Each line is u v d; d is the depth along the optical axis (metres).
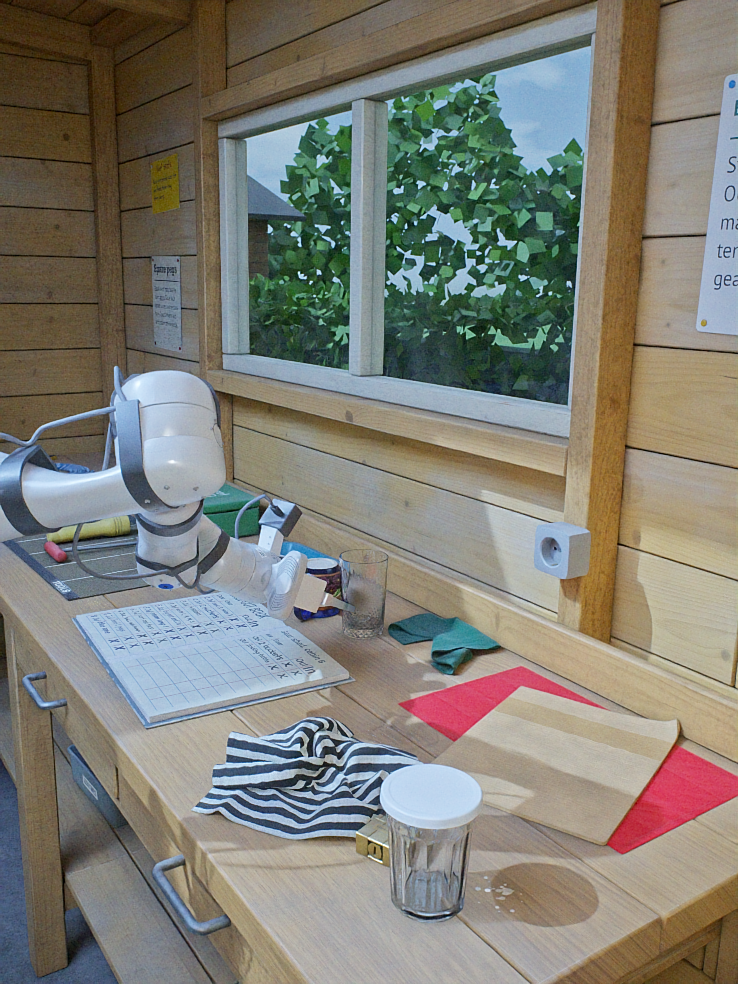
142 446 0.749
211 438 0.774
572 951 0.747
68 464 2.625
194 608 1.483
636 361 1.221
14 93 2.618
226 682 1.206
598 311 1.176
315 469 1.975
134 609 1.478
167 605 1.498
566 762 1.033
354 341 1.735
